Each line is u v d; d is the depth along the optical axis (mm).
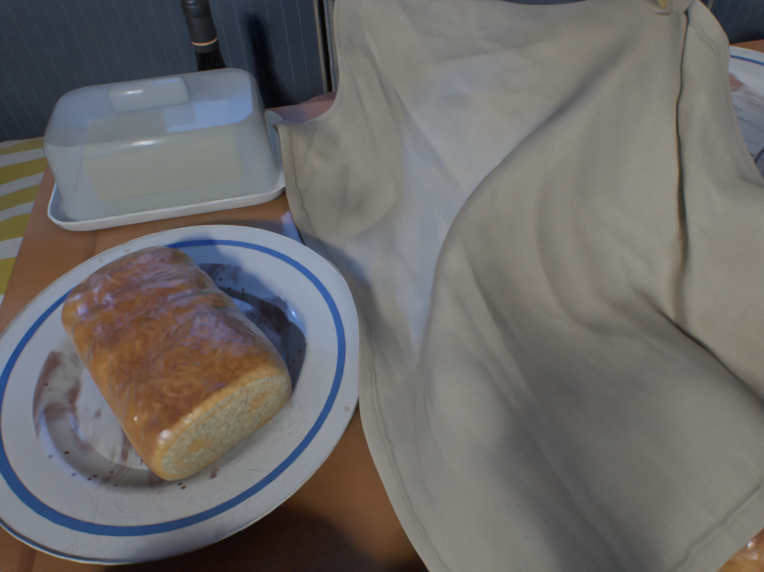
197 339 252
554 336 239
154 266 288
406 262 346
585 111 254
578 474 189
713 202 248
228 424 250
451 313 213
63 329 307
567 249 264
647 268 277
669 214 275
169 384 240
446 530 187
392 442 247
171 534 230
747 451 201
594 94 256
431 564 196
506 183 251
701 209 249
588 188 266
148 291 273
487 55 300
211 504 239
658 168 271
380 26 352
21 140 796
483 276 235
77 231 383
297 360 293
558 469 184
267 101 908
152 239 347
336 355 286
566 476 185
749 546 190
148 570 238
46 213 397
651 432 206
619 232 274
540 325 240
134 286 276
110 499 243
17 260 367
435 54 321
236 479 246
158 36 806
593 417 209
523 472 173
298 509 253
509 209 250
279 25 826
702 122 258
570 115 256
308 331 300
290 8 813
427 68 321
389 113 366
